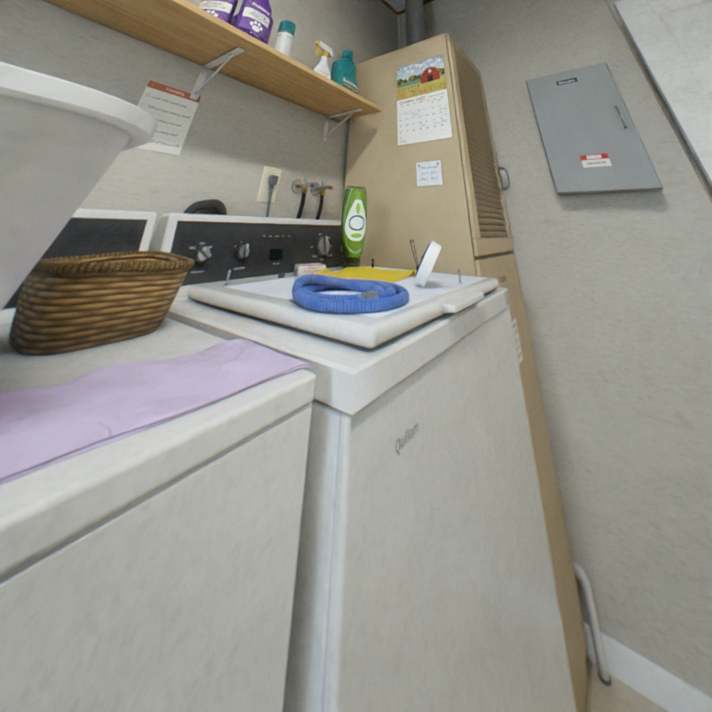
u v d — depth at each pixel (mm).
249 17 902
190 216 732
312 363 348
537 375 1106
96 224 578
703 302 963
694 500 826
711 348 917
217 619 202
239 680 203
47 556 159
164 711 174
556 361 1093
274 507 247
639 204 1149
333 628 242
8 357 334
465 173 1066
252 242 822
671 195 1110
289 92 1161
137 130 295
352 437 299
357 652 247
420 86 1349
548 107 1406
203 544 207
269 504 245
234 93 1051
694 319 958
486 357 588
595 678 777
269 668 217
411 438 364
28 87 218
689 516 820
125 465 189
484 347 593
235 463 234
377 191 1240
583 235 1204
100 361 328
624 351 1012
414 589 308
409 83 1395
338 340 402
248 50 890
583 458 964
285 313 451
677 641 757
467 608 361
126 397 256
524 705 394
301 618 256
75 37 737
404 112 1337
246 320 482
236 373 301
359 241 930
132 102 796
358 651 248
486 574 406
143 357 340
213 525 214
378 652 261
